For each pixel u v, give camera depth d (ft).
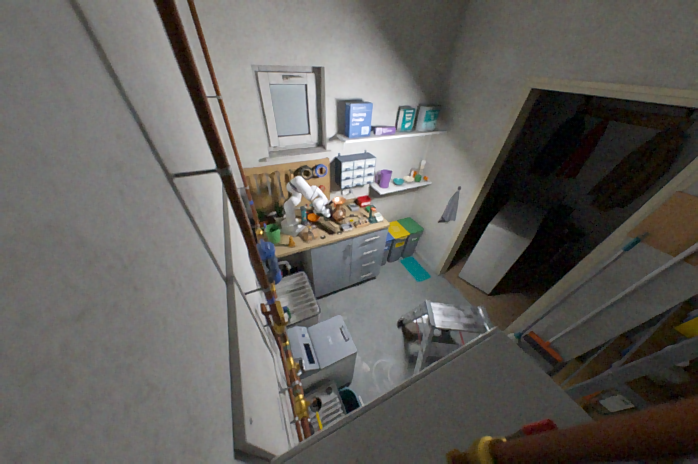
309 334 4.892
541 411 1.308
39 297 0.360
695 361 2.783
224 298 1.466
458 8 5.384
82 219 0.489
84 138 0.565
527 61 4.657
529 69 4.660
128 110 0.845
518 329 6.361
